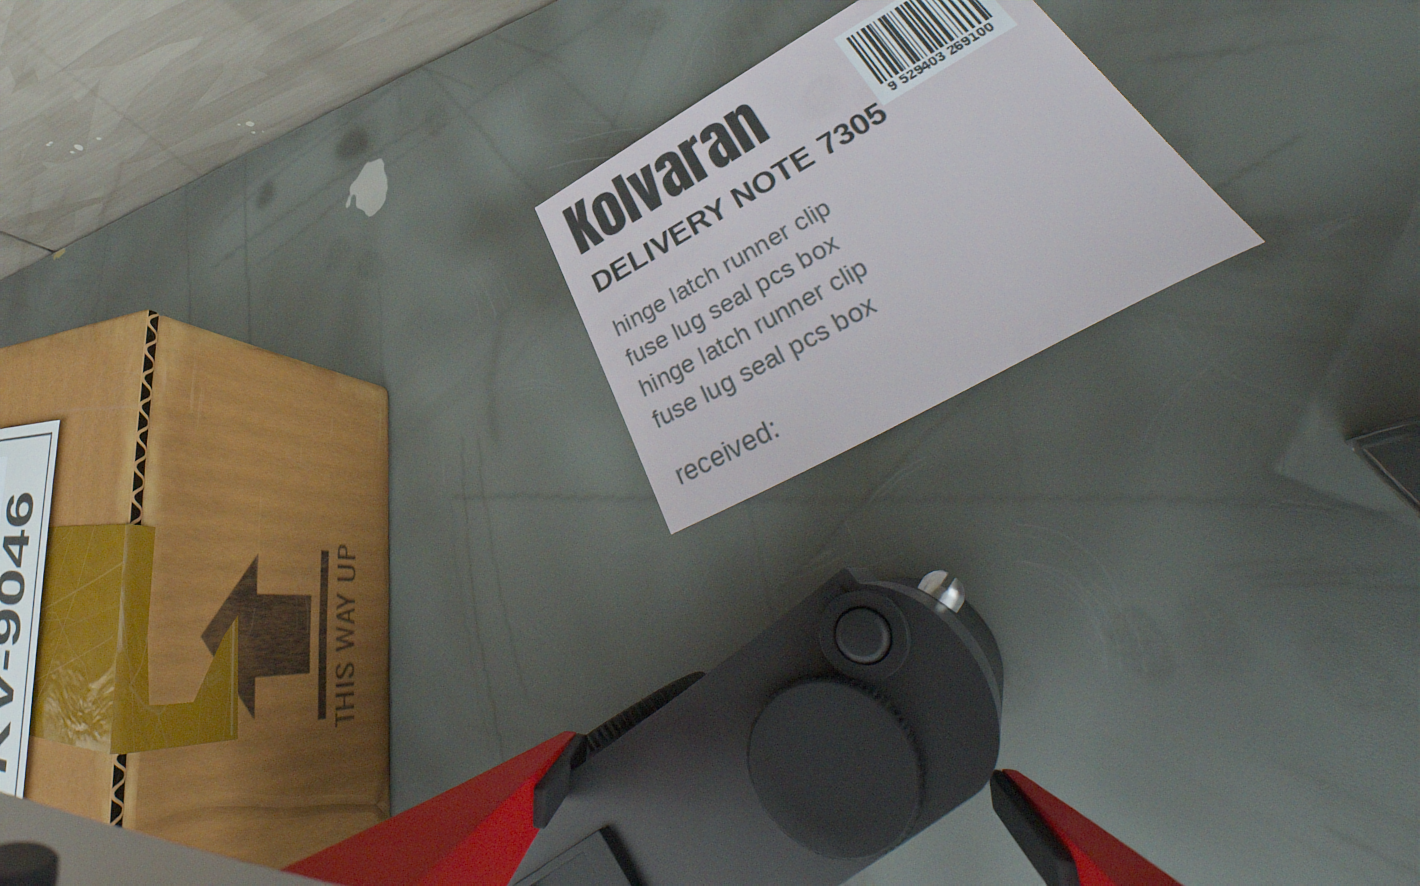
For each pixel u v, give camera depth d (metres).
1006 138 0.200
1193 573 0.154
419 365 0.281
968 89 0.210
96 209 0.405
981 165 0.202
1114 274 0.177
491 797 0.111
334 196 0.329
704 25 0.264
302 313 0.318
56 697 0.184
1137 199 0.179
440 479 0.262
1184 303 0.169
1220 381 0.161
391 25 0.311
